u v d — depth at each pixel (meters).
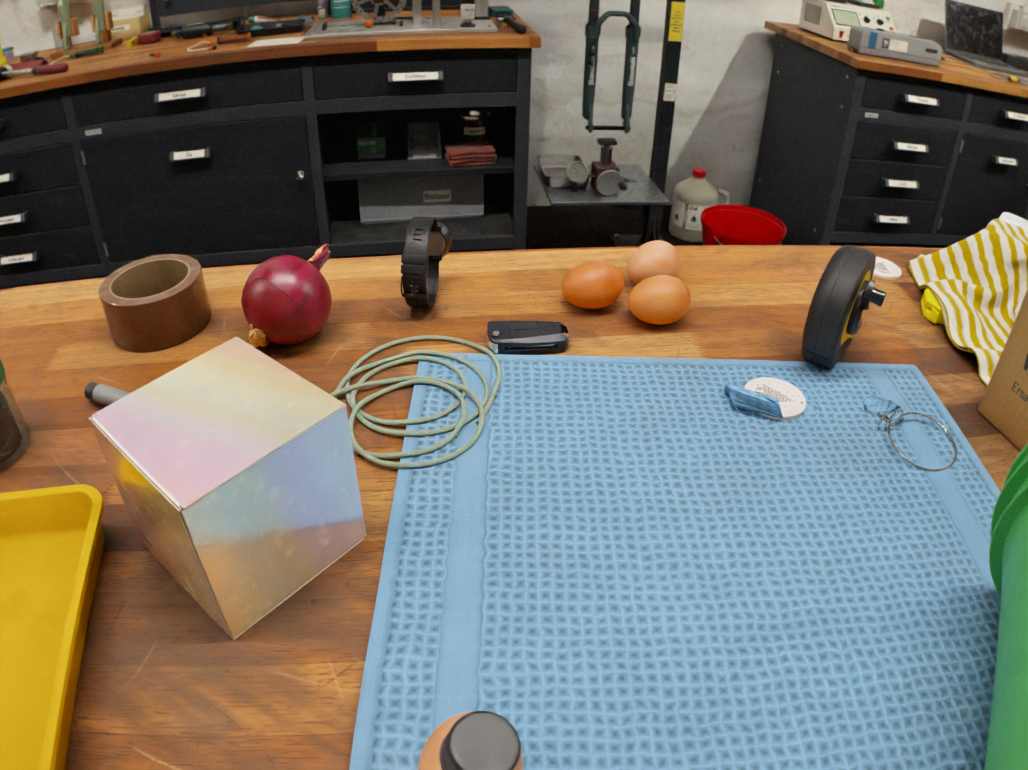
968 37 2.450
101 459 0.474
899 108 2.092
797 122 2.430
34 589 0.375
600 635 0.373
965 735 0.311
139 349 0.582
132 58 1.791
